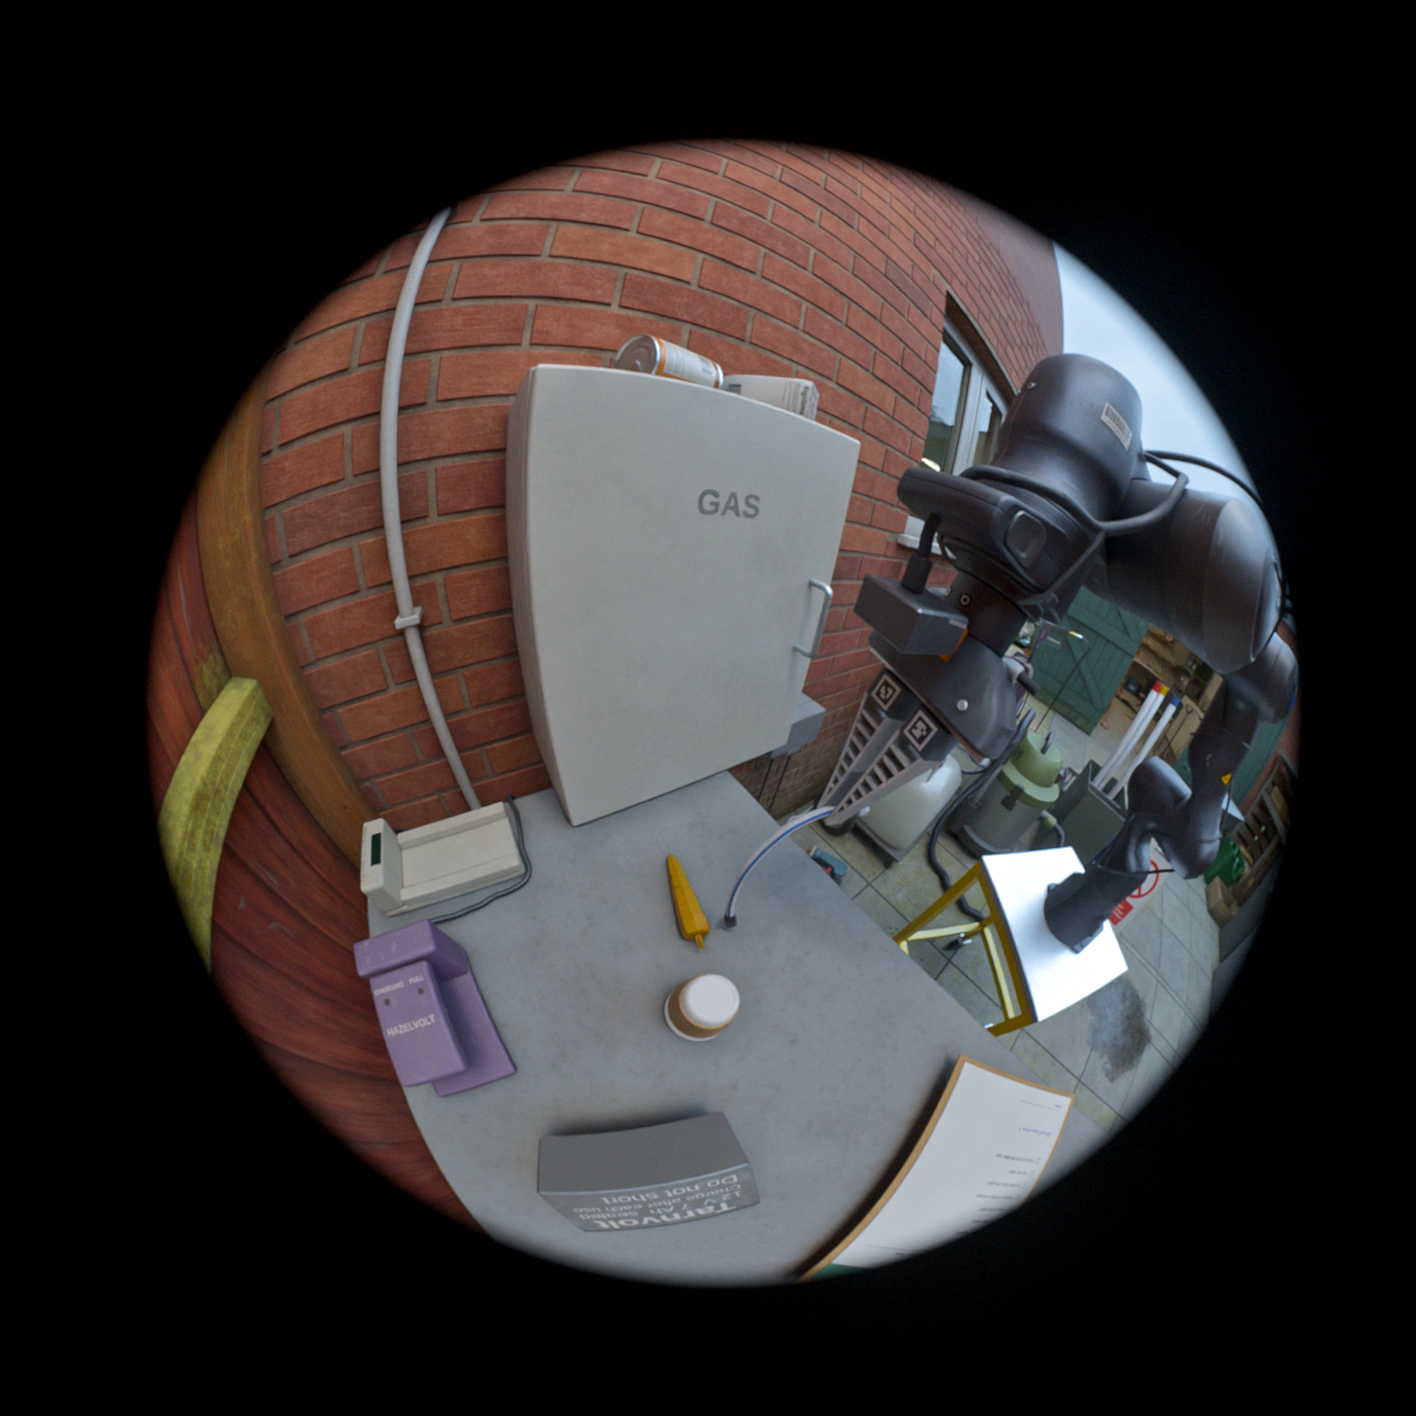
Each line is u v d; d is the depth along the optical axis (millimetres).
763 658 492
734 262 264
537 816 462
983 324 524
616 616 333
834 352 454
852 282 344
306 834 290
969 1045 240
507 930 320
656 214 158
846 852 1339
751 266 277
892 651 218
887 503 787
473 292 153
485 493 343
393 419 196
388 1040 125
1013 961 433
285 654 231
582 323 260
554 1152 109
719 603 397
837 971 337
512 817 450
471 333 195
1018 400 108
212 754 103
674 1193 91
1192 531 55
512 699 533
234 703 154
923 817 1117
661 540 314
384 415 185
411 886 297
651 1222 73
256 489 112
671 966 329
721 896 411
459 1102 143
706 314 321
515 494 263
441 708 456
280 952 133
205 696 110
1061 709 2747
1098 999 638
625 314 276
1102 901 367
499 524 378
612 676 368
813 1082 229
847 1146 163
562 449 215
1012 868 591
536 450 204
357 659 331
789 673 546
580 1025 255
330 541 236
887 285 365
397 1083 181
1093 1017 582
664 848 458
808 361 447
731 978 326
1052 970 382
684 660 414
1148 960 672
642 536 301
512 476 275
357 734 372
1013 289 429
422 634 387
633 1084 215
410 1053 126
